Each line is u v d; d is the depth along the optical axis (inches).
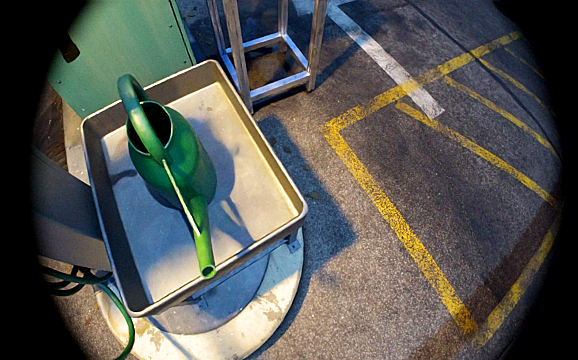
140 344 28.31
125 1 23.37
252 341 29.61
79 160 38.20
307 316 36.34
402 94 55.68
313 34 41.66
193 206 19.88
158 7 26.28
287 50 59.44
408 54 61.87
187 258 22.18
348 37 62.97
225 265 18.92
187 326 29.74
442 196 45.67
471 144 51.20
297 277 33.26
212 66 28.38
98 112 24.20
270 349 34.20
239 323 30.39
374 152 48.76
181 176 18.51
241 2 67.45
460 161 49.18
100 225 19.41
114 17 23.99
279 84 47.48
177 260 22.04
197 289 20.10
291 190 22.80
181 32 30.75
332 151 48.32
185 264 21.95
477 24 72.51
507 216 44.67
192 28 61.72
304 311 36.61
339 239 41.37
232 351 28.98
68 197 17.52
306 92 54.13
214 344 29.16
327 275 38.93
